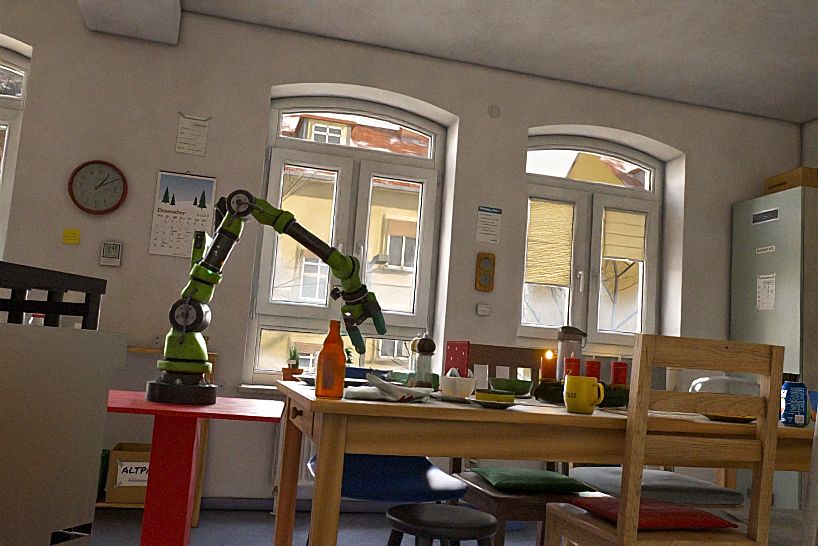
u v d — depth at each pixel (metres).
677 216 4.749
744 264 4.605
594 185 4.800
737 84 4.413
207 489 3.783
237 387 3.844
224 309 3.891
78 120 3.792
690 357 1.785
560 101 4.535
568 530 2.040
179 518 1.755
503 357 2.765
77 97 3.801
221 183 3.950
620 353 4.732
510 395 1.802
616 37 3.916
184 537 1.758
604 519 1.976
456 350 2.186
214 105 3.980
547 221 4.680
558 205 4.711
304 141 4.331
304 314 4.206
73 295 3.705
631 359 2.972
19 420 0.597
